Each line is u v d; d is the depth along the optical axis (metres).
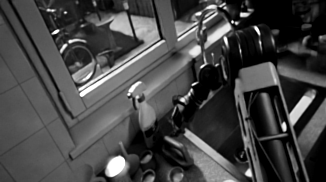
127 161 0.859
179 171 0.736
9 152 0.694
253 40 0.389
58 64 0.834
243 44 0.390
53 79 0.855
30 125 0.713
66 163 0.819
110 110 0.959
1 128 0.666
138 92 0.830
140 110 0.896
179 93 1.125
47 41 0.794
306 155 0.707
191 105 0.708
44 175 0.778
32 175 0.753
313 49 1.147
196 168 0.787
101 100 1.004
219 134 1.188
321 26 1.171
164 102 1.070
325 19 1.195
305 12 1.170
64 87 0.867
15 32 0.750
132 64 1.042
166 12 1.102
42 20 0.771
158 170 0.831
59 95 0.882
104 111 0.968
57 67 0.835
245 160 1.094
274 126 0.360
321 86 0.920
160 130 0.963
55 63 0.827
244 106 0.372
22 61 0.660
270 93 0.383
